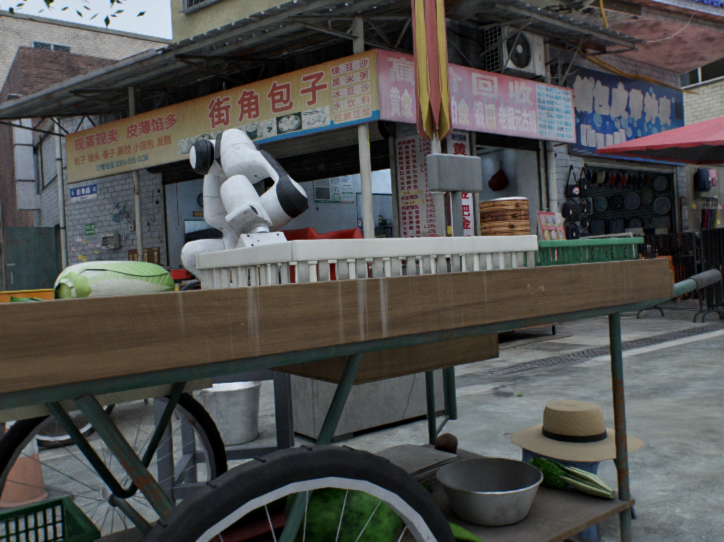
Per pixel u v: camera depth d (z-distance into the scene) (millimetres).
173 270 7732
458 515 1377
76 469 2749
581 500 1447
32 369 646
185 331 743
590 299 1226
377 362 1368
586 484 1467
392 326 929
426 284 972
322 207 9646
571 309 1189
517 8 7051
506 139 8047
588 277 1225
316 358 949
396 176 7779
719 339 5621
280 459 765
